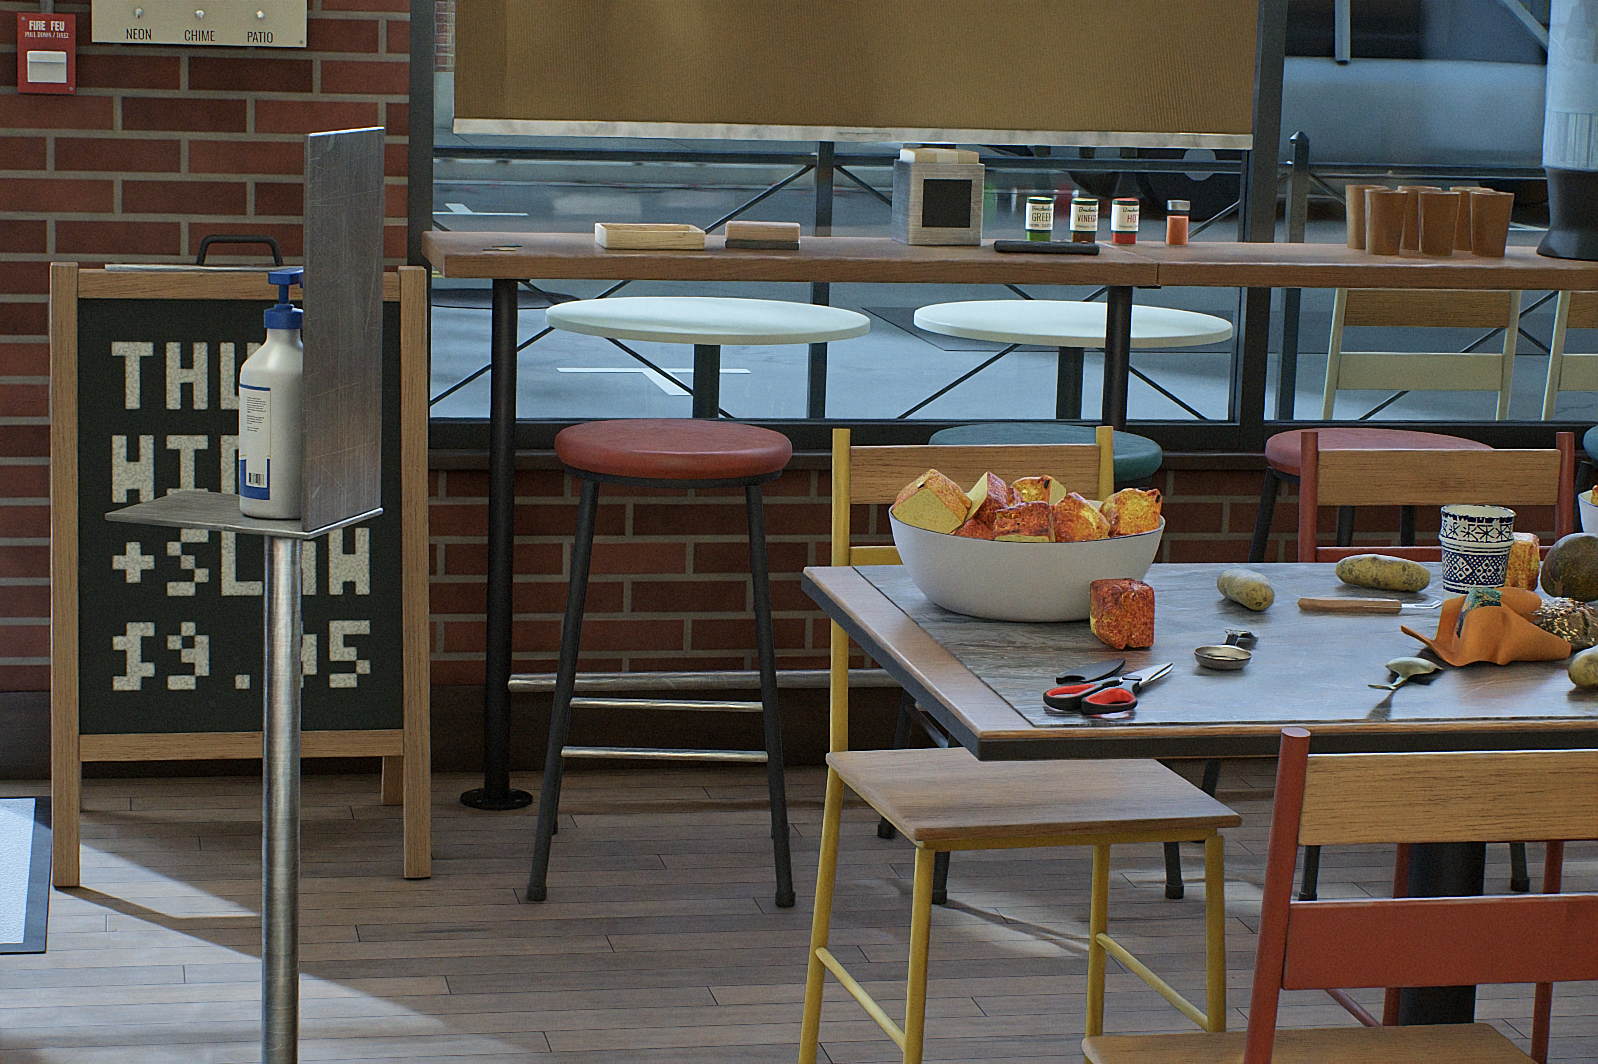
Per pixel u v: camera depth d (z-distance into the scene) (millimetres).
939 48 5578
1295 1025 4485
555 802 4947
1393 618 3406
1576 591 3477
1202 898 5074
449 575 5636
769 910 4939
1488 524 3431
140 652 4976
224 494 2894
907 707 5289
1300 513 4100
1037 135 5632
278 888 2849
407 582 5054
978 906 4994
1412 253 5663
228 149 5439
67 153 5390
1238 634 3197
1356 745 2939
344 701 5032
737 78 5520
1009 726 2891
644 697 5732
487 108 5448
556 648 5695
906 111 5586
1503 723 2967
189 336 5013
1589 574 3463
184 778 5592
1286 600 3483
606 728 5729
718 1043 4337
